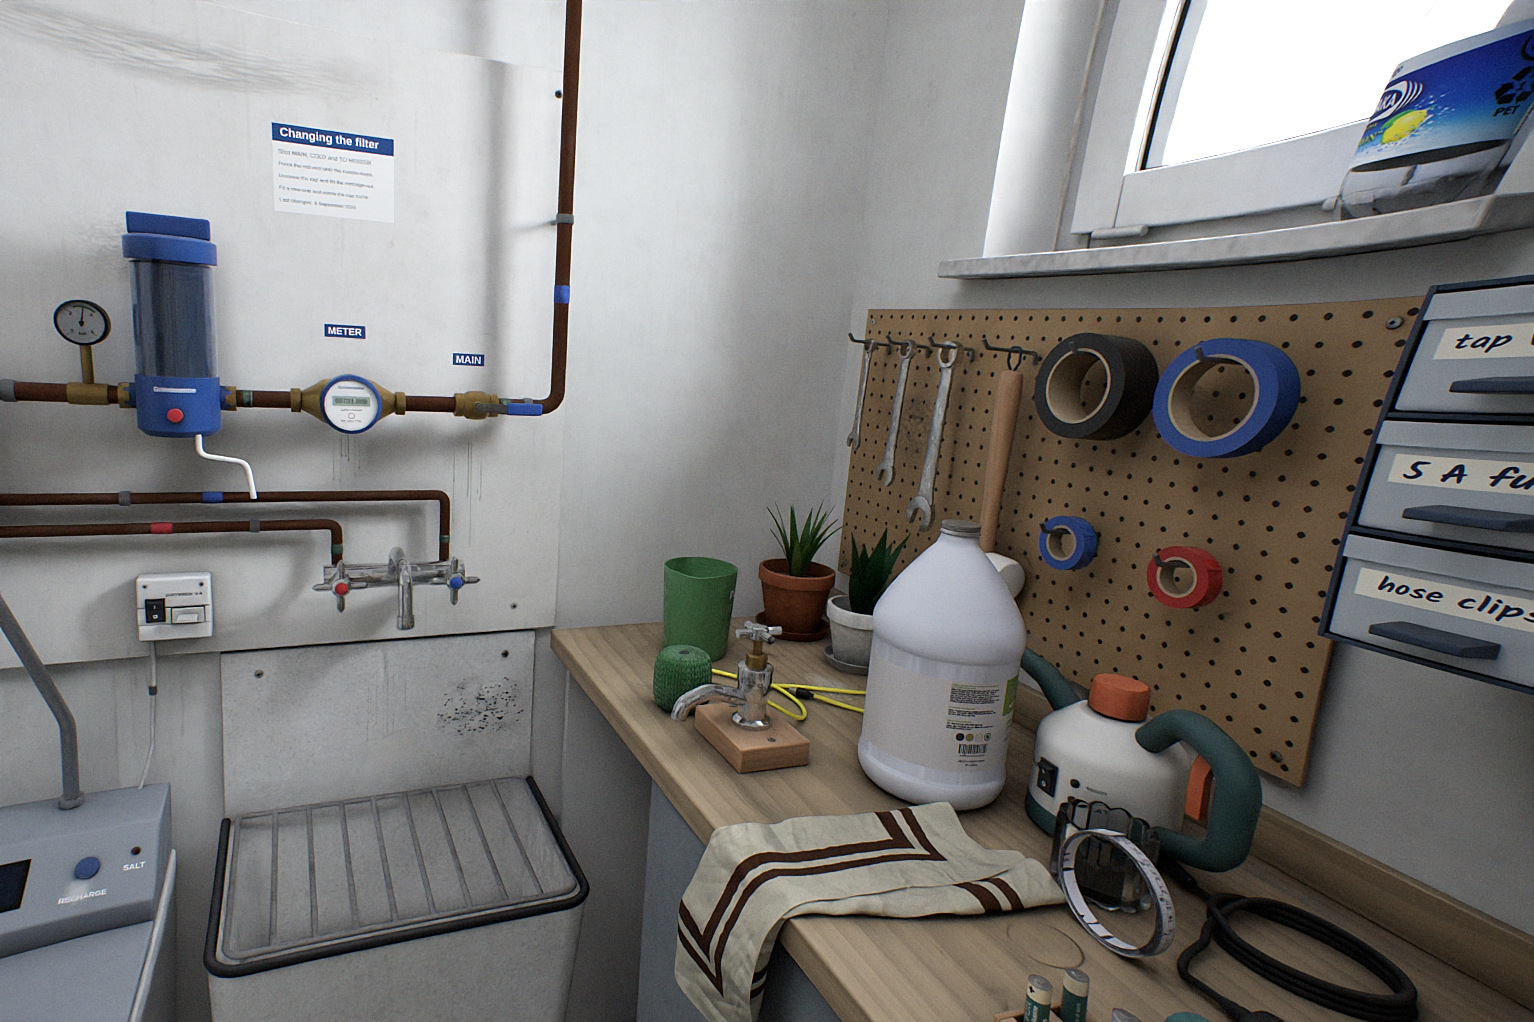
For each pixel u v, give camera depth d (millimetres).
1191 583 953
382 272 1220
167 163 1106
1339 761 867
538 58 1252
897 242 1410
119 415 1145
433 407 1218
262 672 1283
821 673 1307
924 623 911
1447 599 668
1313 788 886
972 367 1234
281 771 1325
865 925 757
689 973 865
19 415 1108
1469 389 637
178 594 1189
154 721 1233
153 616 1181
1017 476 1163
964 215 1275
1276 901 821
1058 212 1268
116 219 1100
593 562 1449
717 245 1408
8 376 1096
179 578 1186
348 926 1394
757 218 1423
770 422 1512
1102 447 1046
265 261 1166
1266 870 899
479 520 1345
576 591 1449
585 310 1353
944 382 1222
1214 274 951
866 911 764
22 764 1212
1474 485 656
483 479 1334
